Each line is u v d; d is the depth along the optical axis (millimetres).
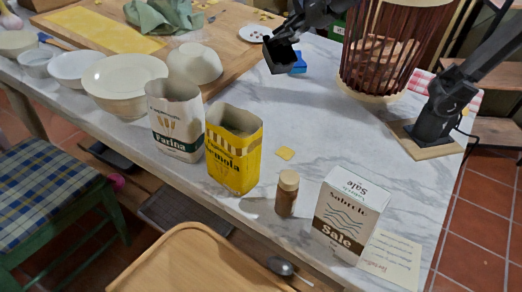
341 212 535
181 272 673
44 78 956
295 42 701
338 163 780
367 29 828
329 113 912
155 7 1124
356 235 543
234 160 618
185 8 1177
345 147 820
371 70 949
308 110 917
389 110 935
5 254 1038
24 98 1360
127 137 805
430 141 825
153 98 657
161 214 1429
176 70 919
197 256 699
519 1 1447
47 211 1076
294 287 1243
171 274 669
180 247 711
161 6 1089
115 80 814
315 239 626
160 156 766
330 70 1070
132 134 813
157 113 680
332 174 534
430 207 704
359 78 956
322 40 1212
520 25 631
